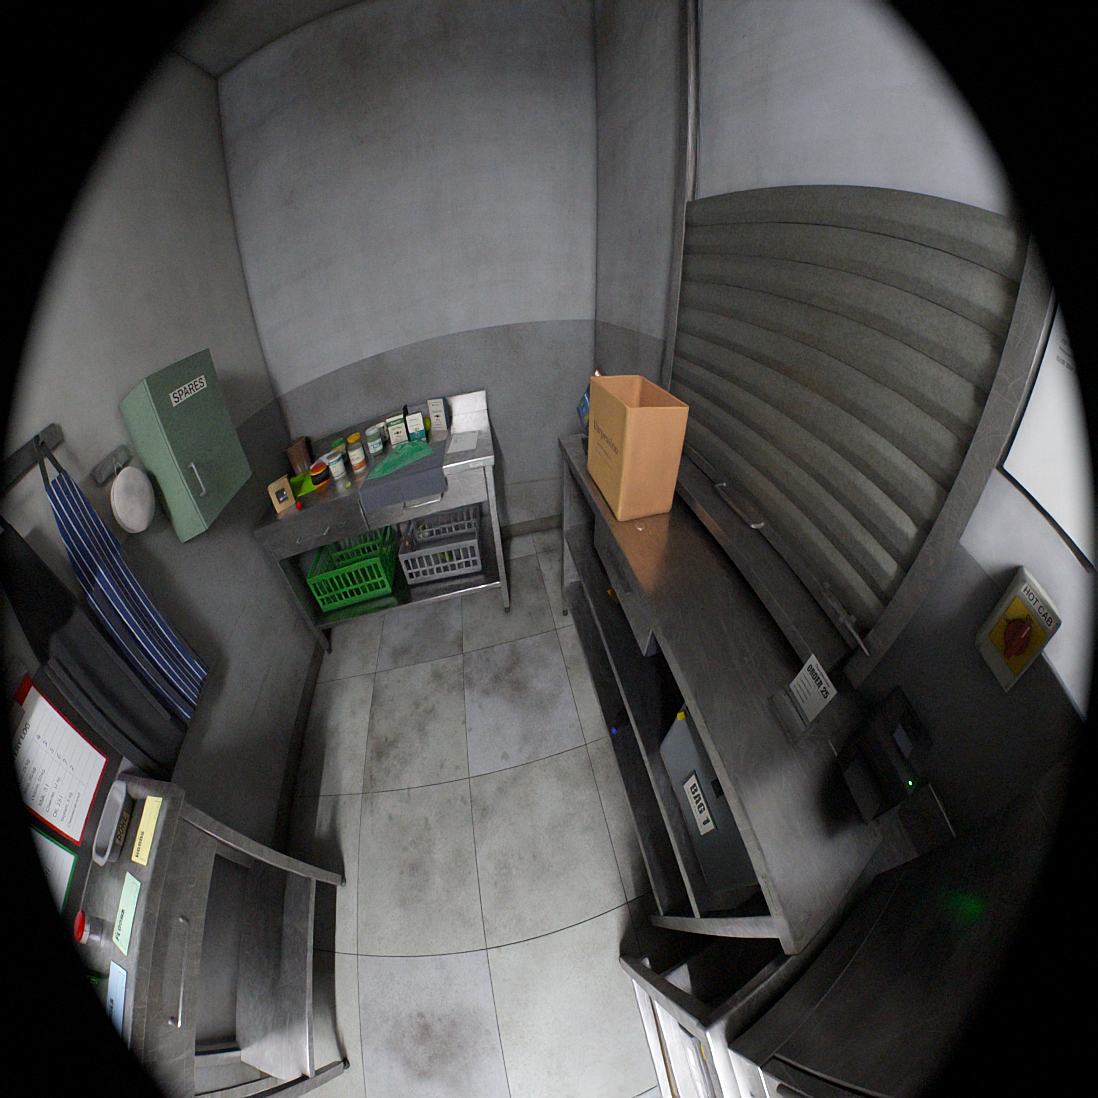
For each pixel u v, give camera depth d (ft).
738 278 1.872
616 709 3.976
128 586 1.157
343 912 2.582
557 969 2.432
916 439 0.820
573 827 3.556
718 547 2.471
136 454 1.280
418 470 4.023
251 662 3.193
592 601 3.835
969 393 0.447
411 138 2.706
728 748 1.384
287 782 3.414
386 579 5.237
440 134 2.804
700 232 2.094
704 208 1.924
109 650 0.853
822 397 1.453
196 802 1.644
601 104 2.790
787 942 0.741
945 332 0.489
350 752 4.112
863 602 1.330
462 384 5.338
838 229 0.906
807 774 1.185
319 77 1.515
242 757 2.607
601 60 2.296
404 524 6.589
